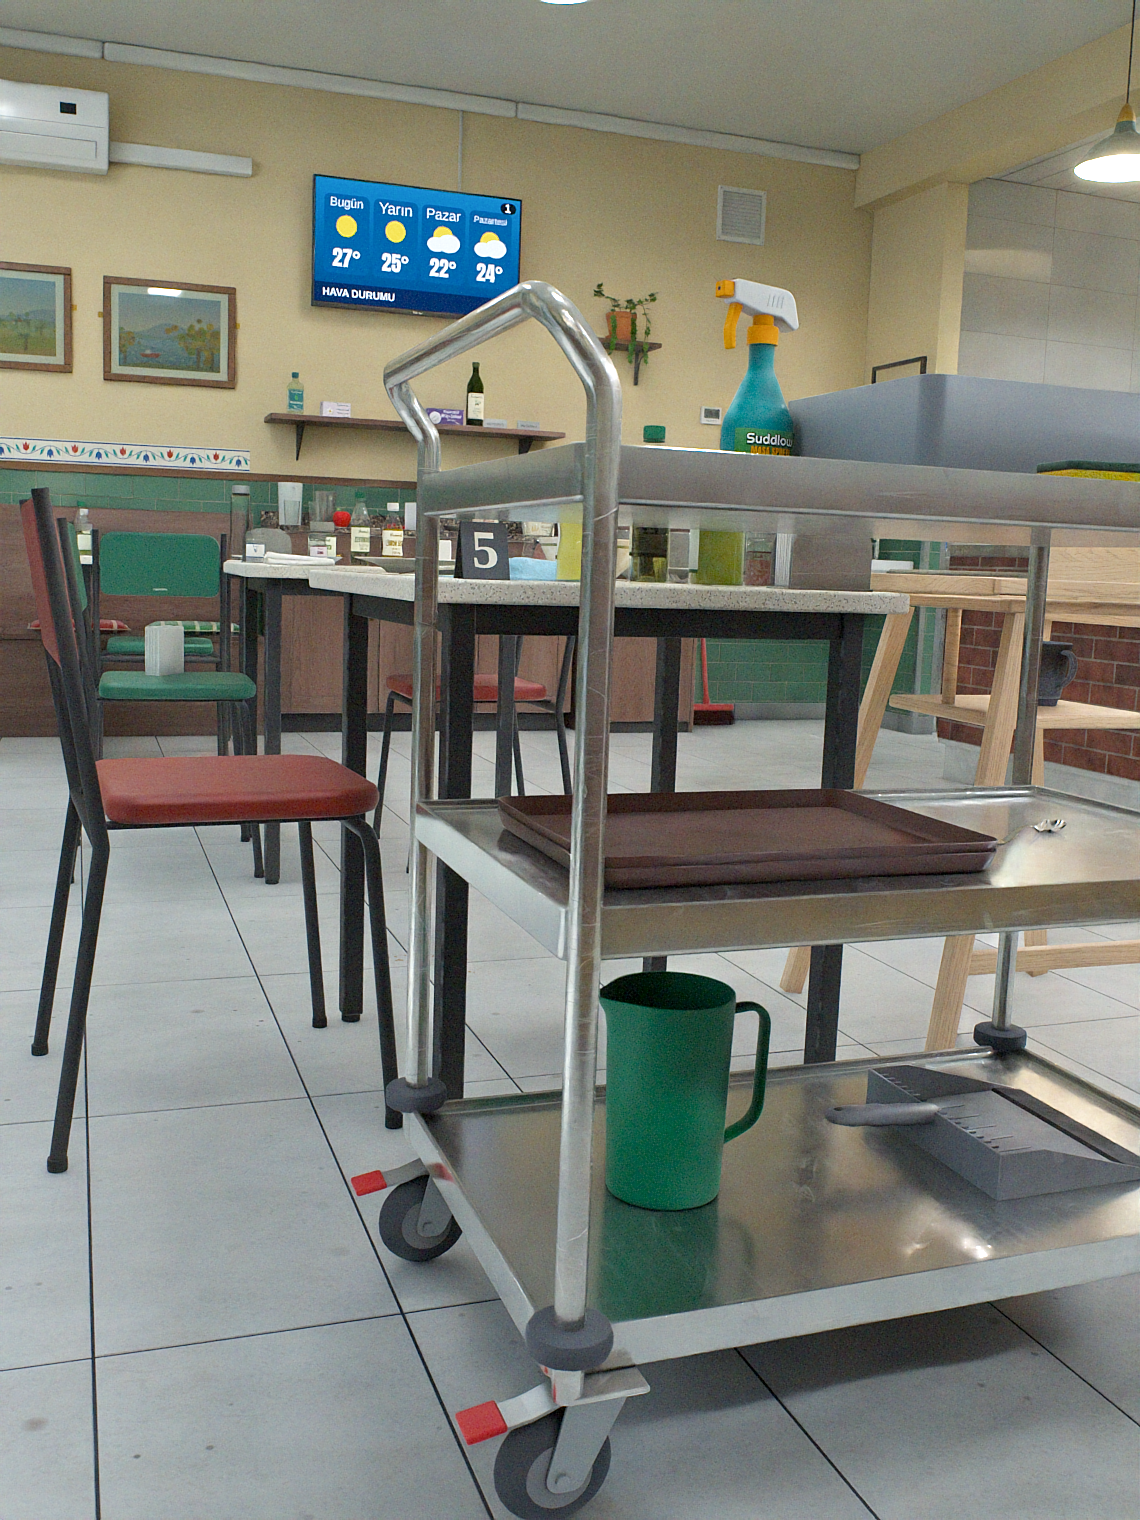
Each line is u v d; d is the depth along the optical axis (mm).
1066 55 5471
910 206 6737
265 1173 1713
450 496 1296
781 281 6930
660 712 2419
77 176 5780
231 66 5874
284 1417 1223
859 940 1102
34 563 1794
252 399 6152
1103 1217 1308
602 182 6548
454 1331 1374
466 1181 1343
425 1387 1277
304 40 5646
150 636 3393
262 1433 1199
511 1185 1338
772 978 2622
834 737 1902
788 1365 1334
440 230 6239
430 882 1481
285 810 1790
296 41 5660
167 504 6094
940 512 1069
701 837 1311
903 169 6577
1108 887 1179
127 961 2579
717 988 1356
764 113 6364
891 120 6387
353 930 2264
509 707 3343
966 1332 1402
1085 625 4517
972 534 1332
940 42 5420
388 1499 1120
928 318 6614
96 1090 1955
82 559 4807
